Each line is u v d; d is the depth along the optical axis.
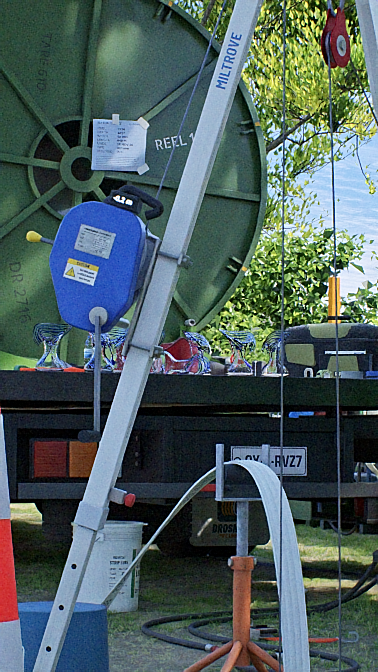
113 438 3.906
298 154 20.824
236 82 3.924
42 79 9.750
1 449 2.367
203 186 3.914
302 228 20.781
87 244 3.855
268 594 7.855
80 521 3.905
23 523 13.416
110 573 7.007
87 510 3.904
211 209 10.103
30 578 8.415
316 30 19.189
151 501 7.301
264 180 10.168
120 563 7.020
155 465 7.269
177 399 7.096
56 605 3.914
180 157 10.045
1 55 9.667
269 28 20.385
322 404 7.345
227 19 20.854
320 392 7.344
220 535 9.684
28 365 9.529
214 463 7.243
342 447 7.448
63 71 9.801
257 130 10.167
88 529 3.910
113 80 9.912
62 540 8.548
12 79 9.628
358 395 7.412
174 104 10.048
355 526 12.177
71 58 9.823
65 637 4.137
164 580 8.382
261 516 9.785
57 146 9.747
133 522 7.238
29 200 9.687
